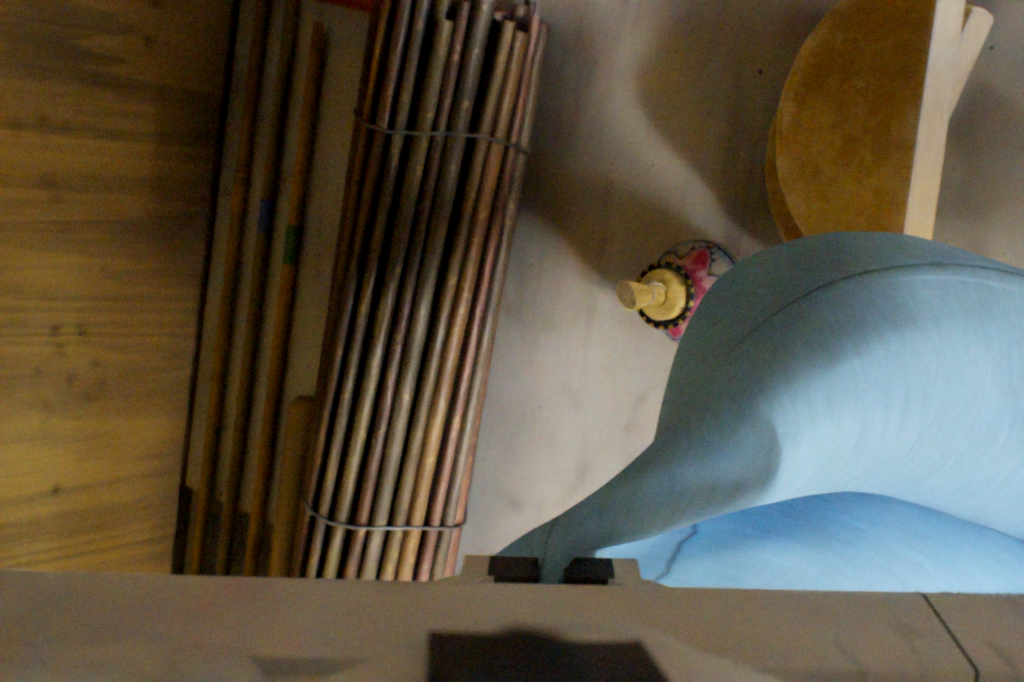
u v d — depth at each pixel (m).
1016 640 0.184
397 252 0.659
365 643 0.178
